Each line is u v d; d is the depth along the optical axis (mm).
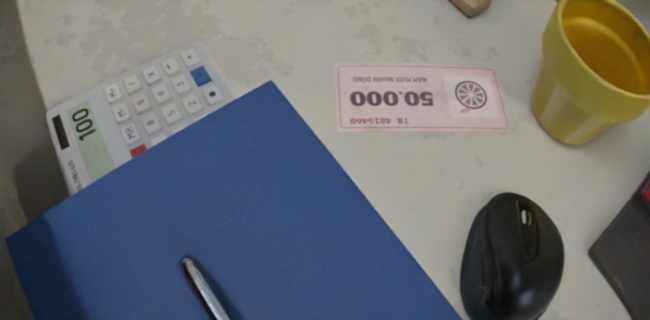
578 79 274
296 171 241
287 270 217
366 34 398
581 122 309
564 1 294
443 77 376
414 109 361
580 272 300
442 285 299
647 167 340
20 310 283
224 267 218
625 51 313
